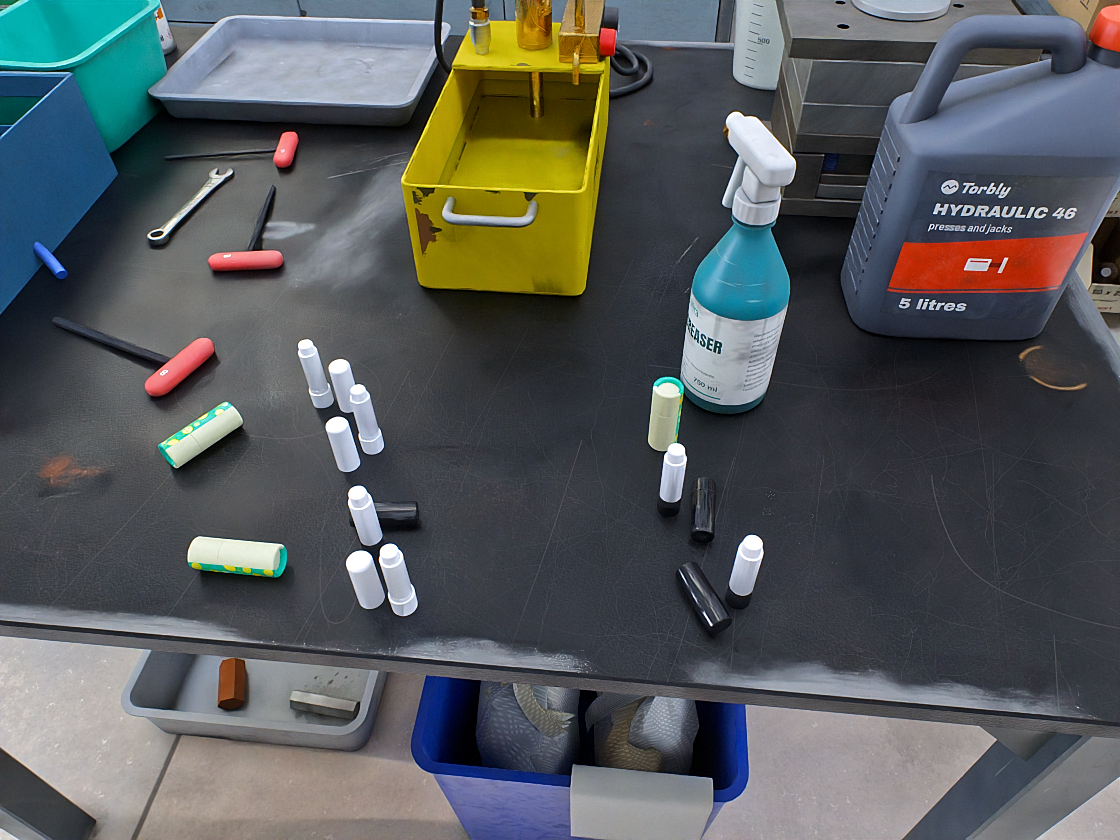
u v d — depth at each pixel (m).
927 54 0.806
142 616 0.590
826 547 0.627
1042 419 0.719
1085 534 0.633
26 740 1.414
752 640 0.573
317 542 0.634
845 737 1.405
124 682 1.487
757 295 0.633
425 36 1.278
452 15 2.143
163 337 0.808
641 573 0.612
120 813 1.329
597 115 0.864
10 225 0.845
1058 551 0.623
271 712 1.441
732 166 1.032
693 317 0.677
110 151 1.063
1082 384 0.750
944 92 0.669
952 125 0.664
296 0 2.154
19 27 1.088
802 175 0.914
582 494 0.665
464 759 1.249
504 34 1.002
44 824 1.195
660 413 0.664
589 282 0.865
